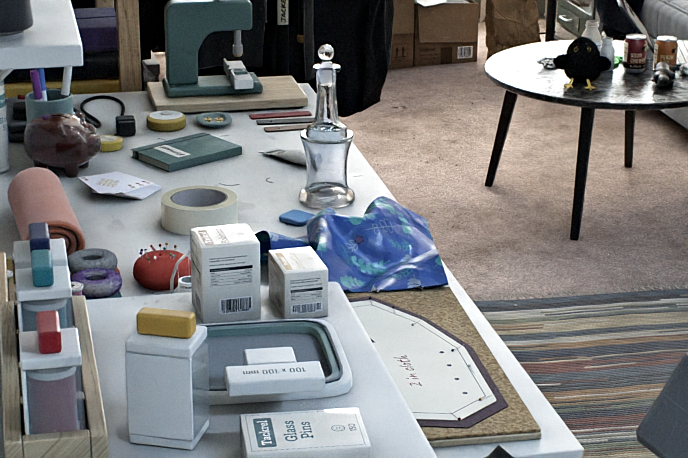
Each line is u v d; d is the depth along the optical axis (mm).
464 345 1845
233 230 1389
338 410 1158
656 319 3824
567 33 6405
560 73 4473
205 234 1379
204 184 2434
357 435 1122
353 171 2499
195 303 1400
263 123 2738
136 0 2912
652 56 4667
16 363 1217
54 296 1211
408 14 6028
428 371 1776
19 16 1397
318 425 1136
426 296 1987
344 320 1383
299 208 2332
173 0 2803
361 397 1241
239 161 2544
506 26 5913
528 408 1722
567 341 3696
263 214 2307
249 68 3926
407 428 1192
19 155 2566
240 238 1370
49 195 2179
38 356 1093
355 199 2372
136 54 2947
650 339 3712
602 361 3596
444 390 1730
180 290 1674
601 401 3405
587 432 3269
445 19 6095
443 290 2006
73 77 3011
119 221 2274
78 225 2113
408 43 6085
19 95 2762
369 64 3915
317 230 2081
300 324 1352
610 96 4245
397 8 6008
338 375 1254
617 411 3360
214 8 2798
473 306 1989
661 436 329
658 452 329
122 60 2945
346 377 1255
